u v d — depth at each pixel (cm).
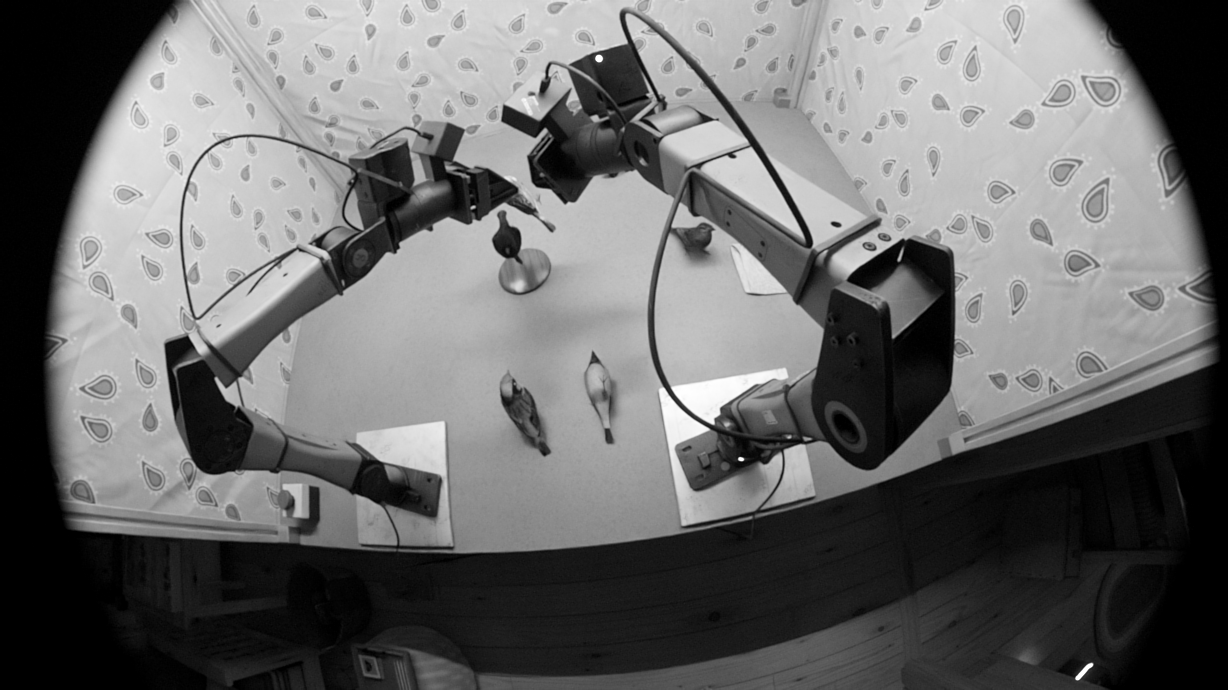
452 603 127.4
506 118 32.7
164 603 57.3
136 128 22.3
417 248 77.3
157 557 61.6
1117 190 17.9
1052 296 31.7
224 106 40.1
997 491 124.1
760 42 71.6
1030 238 33.5
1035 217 31.5
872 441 18.4
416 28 54.9
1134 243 17.6
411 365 66.8
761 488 54.6
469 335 68.0
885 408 16.2
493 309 69.5
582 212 76.5
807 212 19.0
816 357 62.3
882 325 14.1
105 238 21.3
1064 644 85.8
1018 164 31.4
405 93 70.0
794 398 27.6
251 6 31.9
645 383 62.7
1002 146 33.0
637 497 56.5
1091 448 45.6
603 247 72.7
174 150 31.1
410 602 127.2
